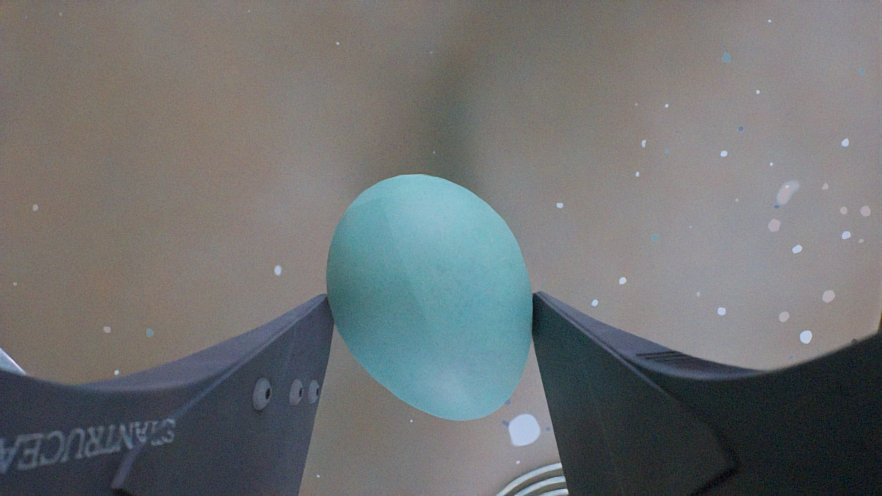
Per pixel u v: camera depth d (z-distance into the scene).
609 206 0.174
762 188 0.175
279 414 0.100
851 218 0.177
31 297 0.170
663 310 0.179
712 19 0.167
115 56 0.161
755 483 0.052
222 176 0.167
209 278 0.171
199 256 0.170
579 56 0.167
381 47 0.164
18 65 0.160
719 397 0.058
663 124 0.171
